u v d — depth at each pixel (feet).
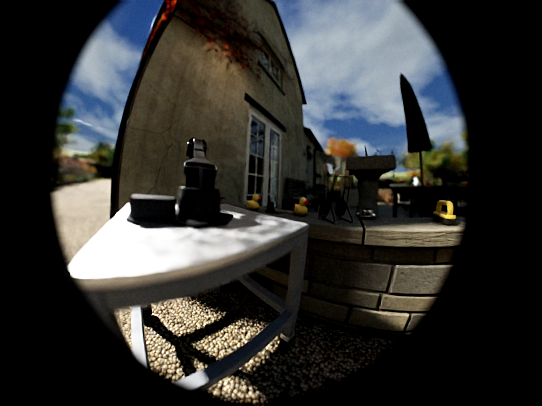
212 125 5.283
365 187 2.663
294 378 0.636
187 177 1.146
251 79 7.501
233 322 1.411
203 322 1.316
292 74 14.058
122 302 0.247
